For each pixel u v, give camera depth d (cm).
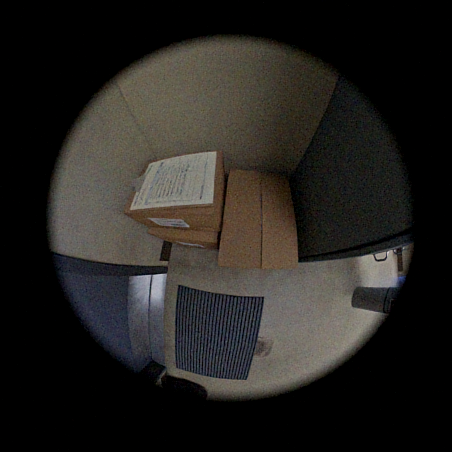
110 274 22.3
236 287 58.6
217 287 58.8
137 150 31.5
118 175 26.0
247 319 49.7
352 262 57.0
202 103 23.3
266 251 32.1
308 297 52.3
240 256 31.8
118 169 25.3
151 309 49.8
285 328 45.0
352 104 7.4
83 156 10.7
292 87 14.8
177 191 27.8
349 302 43.5
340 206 19.6
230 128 32.2
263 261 31.0
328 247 22.7
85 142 9.5
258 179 42.9
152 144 37.2
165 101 20.6
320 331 38.8
